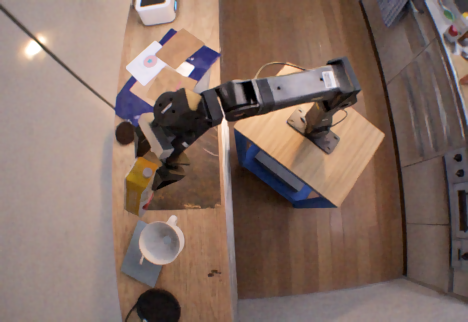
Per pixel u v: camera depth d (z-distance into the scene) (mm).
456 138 1148
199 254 914
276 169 1599
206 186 956
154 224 745
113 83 414
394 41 1649
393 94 1776
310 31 2055
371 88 1958
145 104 1017
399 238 1744
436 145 1332
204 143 985
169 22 1090
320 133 884
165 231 782
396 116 1767
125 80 1041
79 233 292
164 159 533
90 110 340
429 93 1352
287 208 1801
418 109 1487
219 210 942
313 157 976
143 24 1093
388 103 1934
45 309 194
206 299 883
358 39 2042
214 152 979
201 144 985
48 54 236
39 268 203
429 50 1278
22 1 172
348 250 1740
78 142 308
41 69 226
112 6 387
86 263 296
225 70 1993
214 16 1091
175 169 566
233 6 2109
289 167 970
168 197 951
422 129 1464
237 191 1827
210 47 1061
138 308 856
